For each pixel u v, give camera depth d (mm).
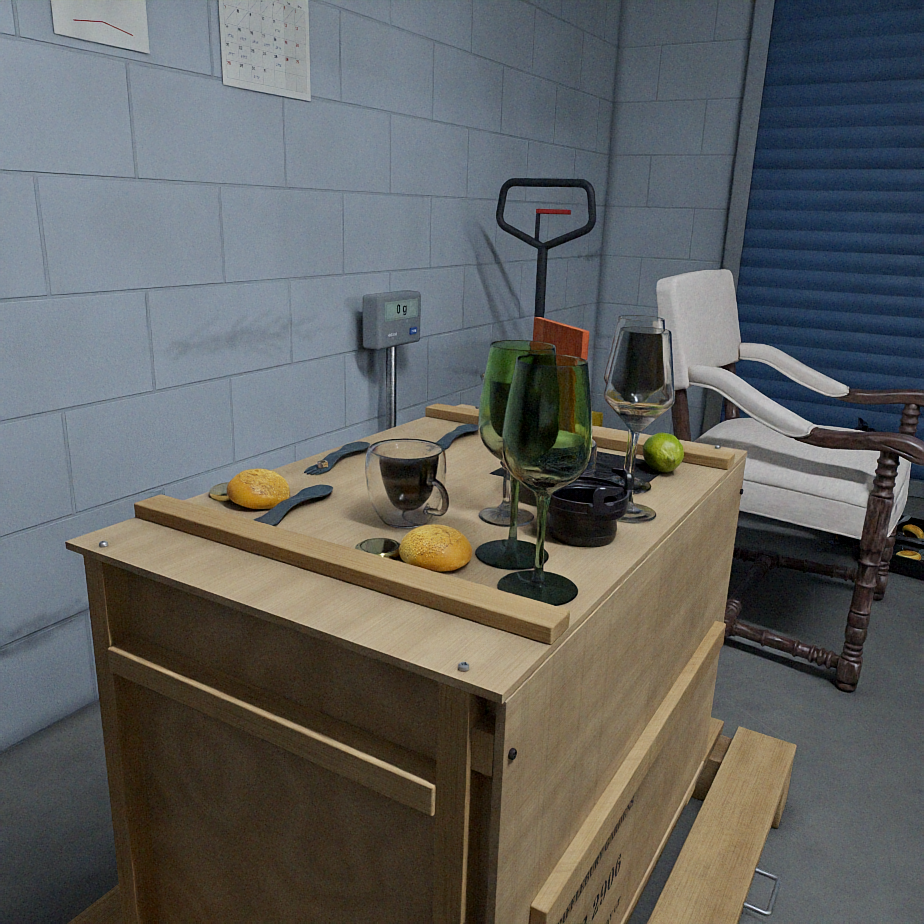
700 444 1364
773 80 3387
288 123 2067
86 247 1655
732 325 2425
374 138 2364
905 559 2663
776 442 2152
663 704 1111
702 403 3910
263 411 2169
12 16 1459
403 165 2504
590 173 3704
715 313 2269
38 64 1512
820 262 3455
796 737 1828
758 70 3395
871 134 3257
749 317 3651
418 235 2637
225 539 898
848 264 3405
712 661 1292
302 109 2100
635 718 1009
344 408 2464
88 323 1687
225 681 842
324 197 2227
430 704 722
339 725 777
